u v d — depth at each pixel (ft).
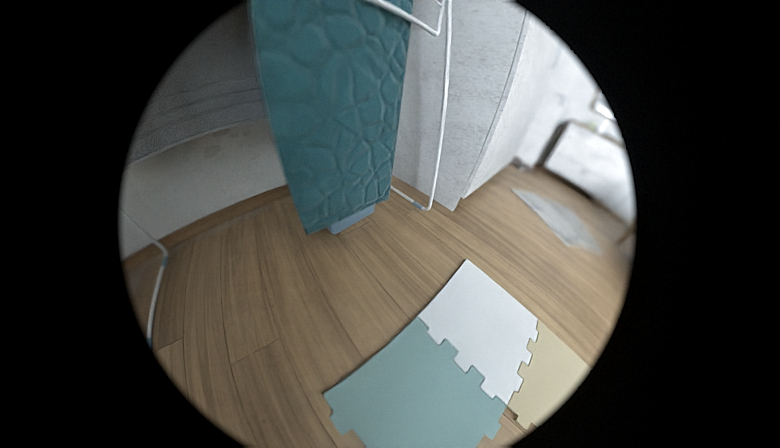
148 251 0.947
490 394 0.590
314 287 1.172
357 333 0.944
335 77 0.593
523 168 4.345
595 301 0.940
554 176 5.120
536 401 0.472
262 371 0.661
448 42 0.748
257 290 1.073
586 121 3.062
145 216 0.840
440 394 0.636
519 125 2.035
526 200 2.582
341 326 0.971
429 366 0.769
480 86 1.090
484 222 1.953
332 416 0.533
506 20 0.571
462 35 0.904
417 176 2.342
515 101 1.167
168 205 1.023
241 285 1.075
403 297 1.166
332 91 0.633
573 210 2.706
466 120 1.383
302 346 0.834
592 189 3.295
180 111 0.551
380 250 1.510
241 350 0.719
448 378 0.704
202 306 0.853
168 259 1.060
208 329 0.745
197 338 0.667
